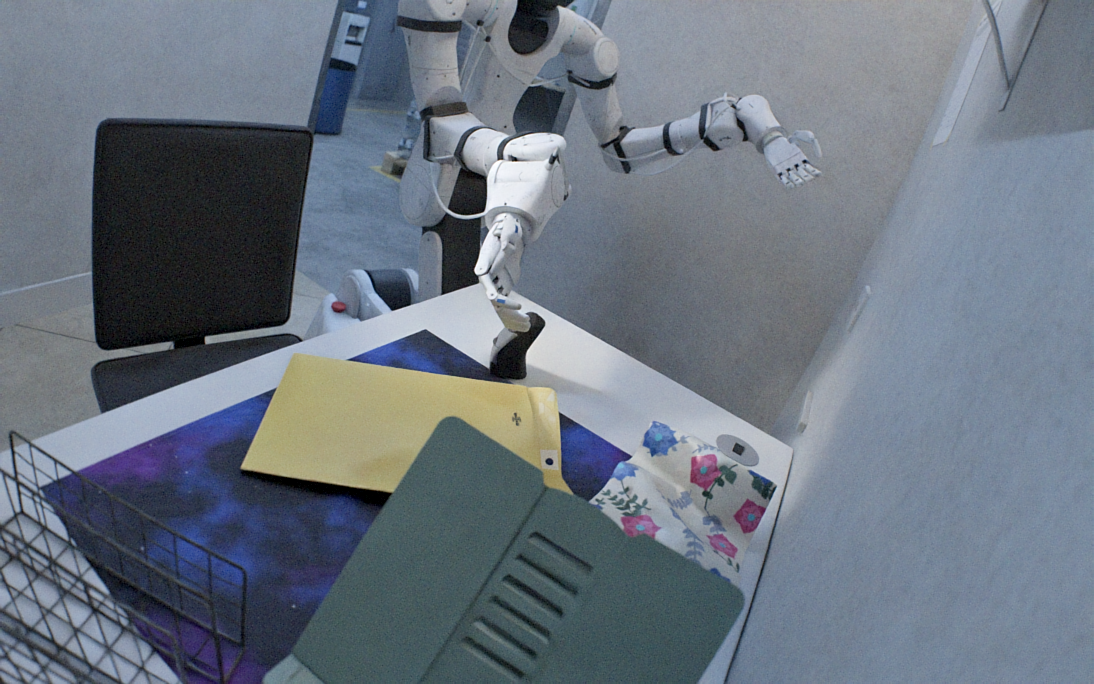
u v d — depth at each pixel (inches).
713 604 14.52
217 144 36.79
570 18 47.81
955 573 9.04
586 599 15.11
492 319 39.44
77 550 14.55
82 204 60.65
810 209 56.65
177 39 61.34
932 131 43.30
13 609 12.15
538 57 48.19
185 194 36.56
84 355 59.32
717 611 14.45
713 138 51.21
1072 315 8.89
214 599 15.78
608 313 70.02
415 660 14.89
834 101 52.65
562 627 14.92
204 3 61.75
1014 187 15.66
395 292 63.83
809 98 53.71
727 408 66.18
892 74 49.20
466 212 53.90
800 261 58.46
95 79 54.32
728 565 24.22
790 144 47.58
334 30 82.99
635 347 69.54
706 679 19.58
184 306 40.16
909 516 12.97
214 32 65.54
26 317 58.87
